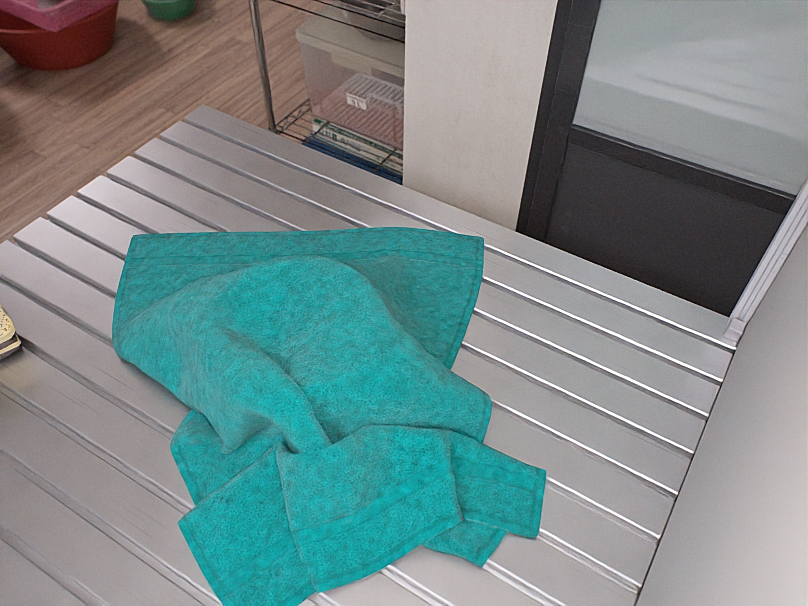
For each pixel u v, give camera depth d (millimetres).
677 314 884
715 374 825
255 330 754
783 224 749
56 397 798
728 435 572
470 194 1334
